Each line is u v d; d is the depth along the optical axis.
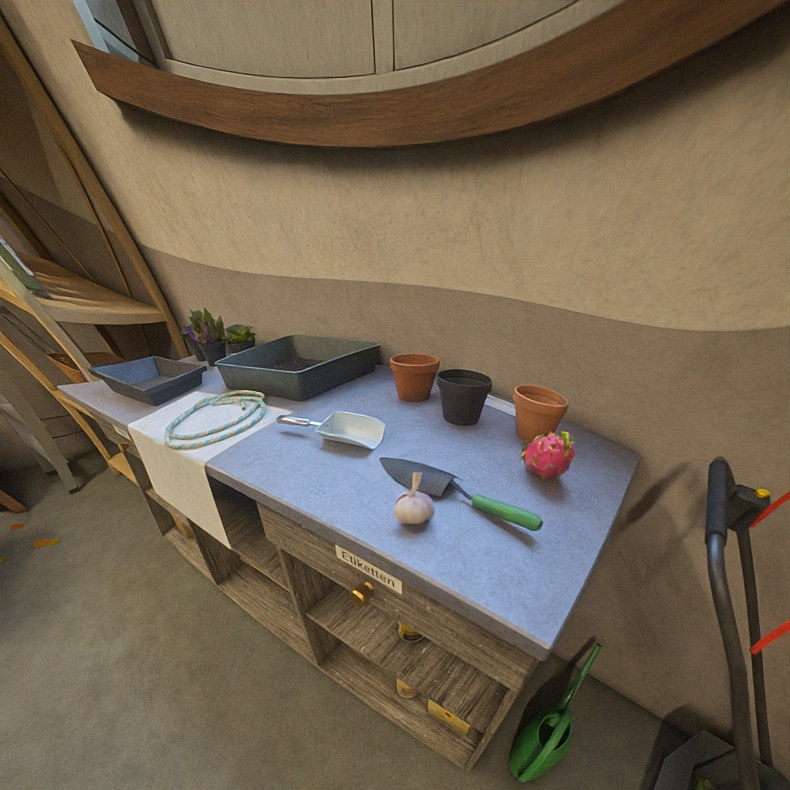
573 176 0.519
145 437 0.787
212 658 1.355
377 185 0.662
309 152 0.709
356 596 0.618
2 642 1.348
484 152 0.558
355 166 0.670
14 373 2.081
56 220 1.430
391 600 0.626
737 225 0.475
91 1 0.909
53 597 1.511
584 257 0.550
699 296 0.511
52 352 1.662
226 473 0.637
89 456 2.399
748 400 0.545
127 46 0.941
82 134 1.084
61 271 1.537
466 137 0.543
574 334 0.637
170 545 1.722
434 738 1.094
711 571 0.347
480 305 0.702
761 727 0.787
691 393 0.580
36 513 1.931
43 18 0.967
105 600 1.506
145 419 0.845
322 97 0.633
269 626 1.307
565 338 0.654
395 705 1.153
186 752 1.128
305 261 0.849
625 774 1.116
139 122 0.936
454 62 0.637
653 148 0.481
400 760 1.167
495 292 0.663
